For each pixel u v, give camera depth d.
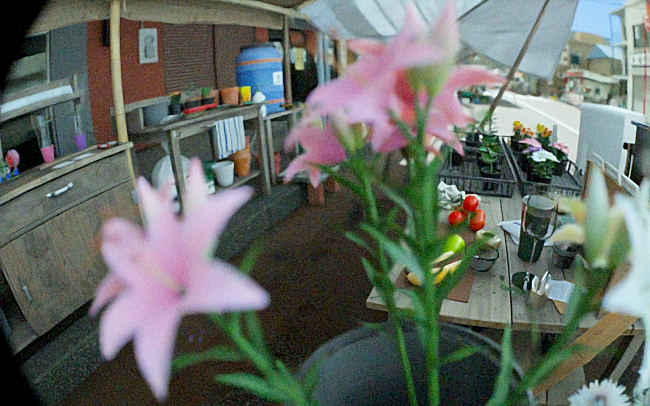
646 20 5.910
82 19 0.994
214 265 0.133
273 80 2.401
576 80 22.908
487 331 0.998
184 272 0.152
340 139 0.283
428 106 0.190
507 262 0.756
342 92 0.203
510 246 0.806
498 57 2.987
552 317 0.534
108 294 0.154
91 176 1.024
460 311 0.595
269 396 0.204
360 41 0.202
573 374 0.738
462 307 0.605
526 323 0.539
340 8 2.672
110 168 1.114
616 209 0.155
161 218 0.157
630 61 10.822
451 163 1.524
